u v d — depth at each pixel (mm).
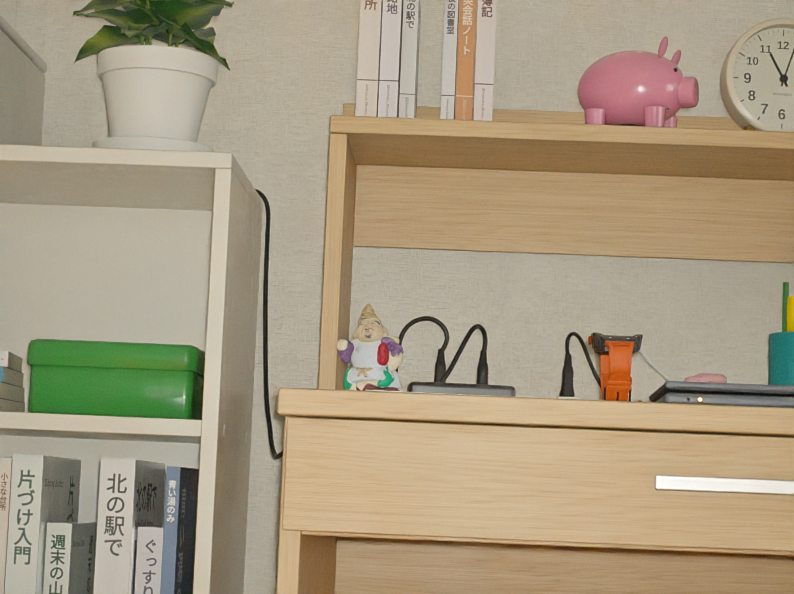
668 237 2104
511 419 1553
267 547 2120
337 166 1943
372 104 1966
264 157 2167
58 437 2092
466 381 2133
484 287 2144
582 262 2144
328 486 1562
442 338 2139
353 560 2059
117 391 1870
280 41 2181
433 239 2111
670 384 1623
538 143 1956
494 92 2167
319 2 2185
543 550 2054
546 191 2113
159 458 2100
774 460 1554
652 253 2102
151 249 2126
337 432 1567
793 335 1951
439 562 2056
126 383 1871
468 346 2138
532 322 2138
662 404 1551
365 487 1562
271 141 2169
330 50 2178
